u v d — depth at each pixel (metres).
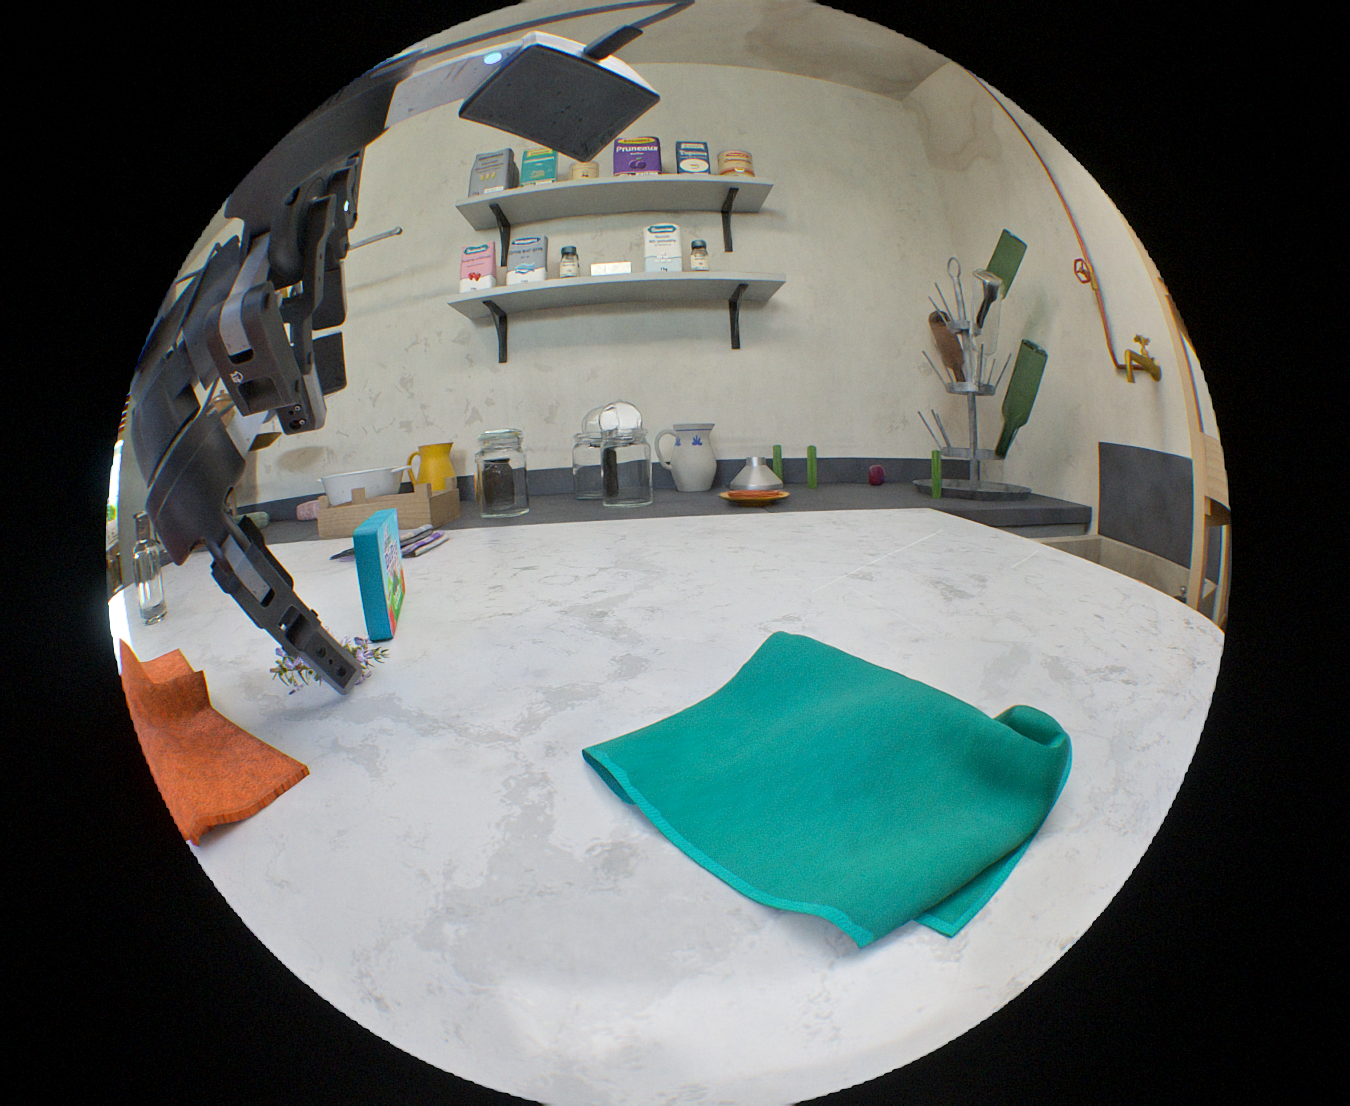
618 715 0.243
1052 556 0.482
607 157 1.308
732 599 0.416
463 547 0.685
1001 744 0.139
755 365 1.463
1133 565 0.770
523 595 0.449
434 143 1.237
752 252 1.396
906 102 1.212
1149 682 0.178
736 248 1.392
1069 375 0.985
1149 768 0.111
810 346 1.458
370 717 0.230
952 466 1.524
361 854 0.130
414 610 0.411
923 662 0.273
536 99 0.091
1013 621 0.314
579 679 0.284
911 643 0.302
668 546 0.630
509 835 0.155
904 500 1.078
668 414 1.478
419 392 1.425
